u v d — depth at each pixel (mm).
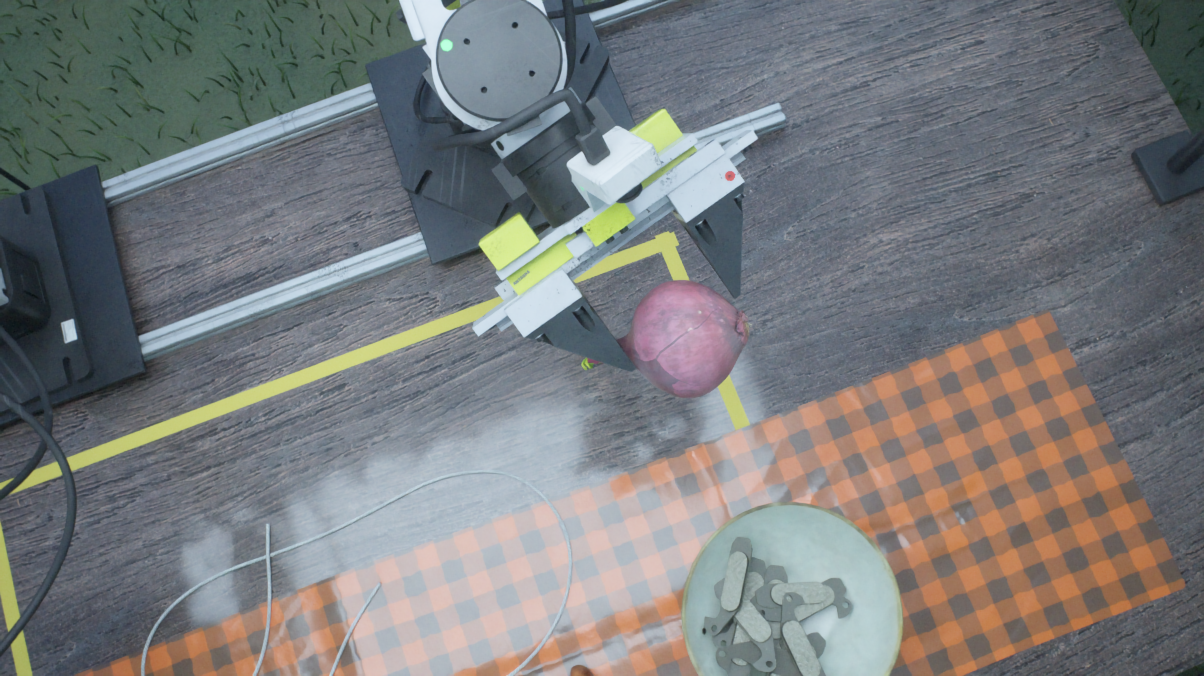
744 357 976
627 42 1071
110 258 1005
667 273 1001
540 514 944
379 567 938
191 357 1001
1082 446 937
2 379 966
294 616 929
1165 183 990
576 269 634
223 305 992
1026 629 897
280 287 995
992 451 939
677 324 633
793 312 985
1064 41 1049
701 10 1077
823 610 895
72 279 1001
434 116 1029
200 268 1026
